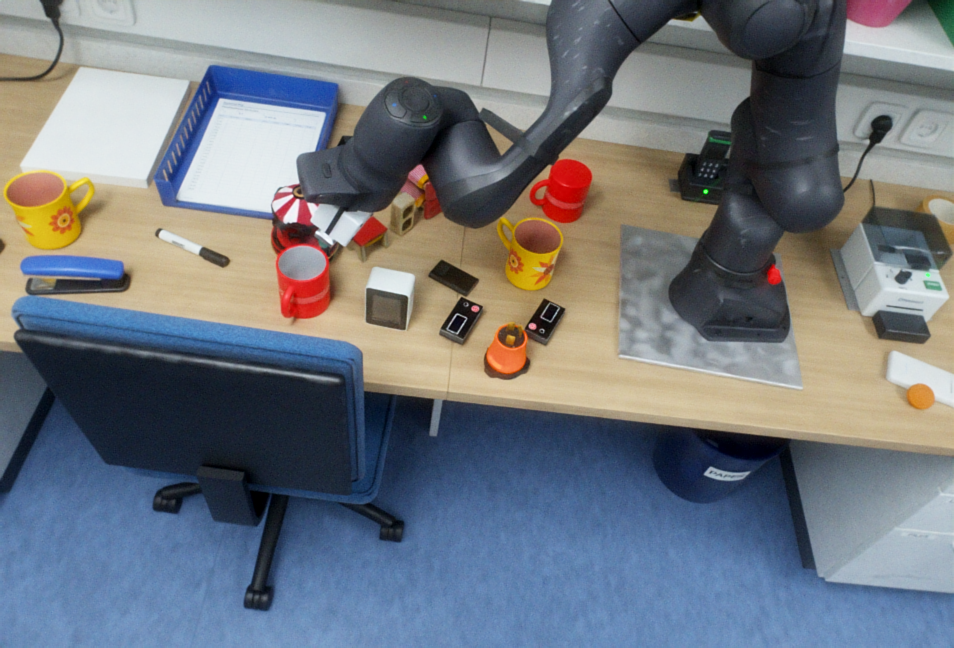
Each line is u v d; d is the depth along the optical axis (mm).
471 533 1848
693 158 1577
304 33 1462
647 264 1437
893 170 1701
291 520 1801
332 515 1824
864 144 1675
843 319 1438
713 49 1511
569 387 1247
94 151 1388
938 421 1318
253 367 944
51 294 1206
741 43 846
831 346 1390
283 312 1190
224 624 1638
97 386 1009
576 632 1739
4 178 1345
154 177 1311
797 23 834
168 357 936
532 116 1623
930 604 1912
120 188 1371
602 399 1242
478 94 1611
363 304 1290
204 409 1039
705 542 1925
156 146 1420
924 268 1449
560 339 1306
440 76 1524
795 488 2007
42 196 1268
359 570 1752
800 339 1390
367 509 1752
